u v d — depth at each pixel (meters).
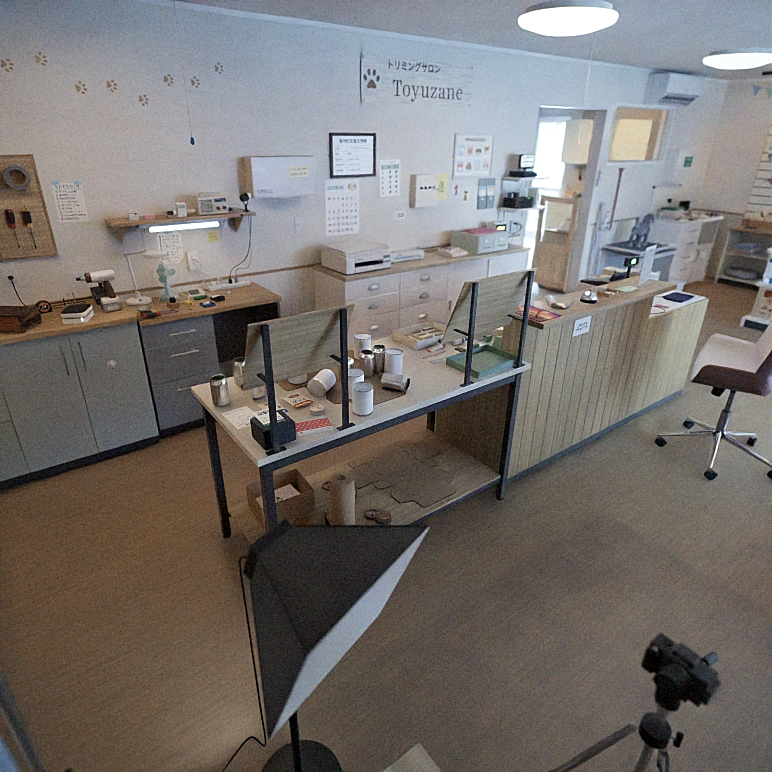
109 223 2.977
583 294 2.697
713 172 7.018
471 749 1.674
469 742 1.693
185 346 3.165
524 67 4.559
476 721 1.753
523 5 2.880
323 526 1.177
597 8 2.730
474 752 1.666
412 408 2.085
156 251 3.007
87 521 2.619
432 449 2.944
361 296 3.822
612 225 6.221
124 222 2.959
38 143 2.762
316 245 3.959
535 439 2.911
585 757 1.264
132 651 1.972
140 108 2.979
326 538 1.135
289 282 3.931
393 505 2.513
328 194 3.868
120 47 2.826
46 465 2.882
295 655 0.909
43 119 2.740
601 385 3.151
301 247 3.891
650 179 6.363
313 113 3.587
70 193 2.923
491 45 4.218
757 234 6.781
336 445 1.954
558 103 4.964
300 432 1.871
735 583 2.308
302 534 1.159
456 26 3.478
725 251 6.842
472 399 2.911
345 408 1.880
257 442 1.821
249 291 3.515
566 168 8.724
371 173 4.016
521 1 2.793
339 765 1.616
